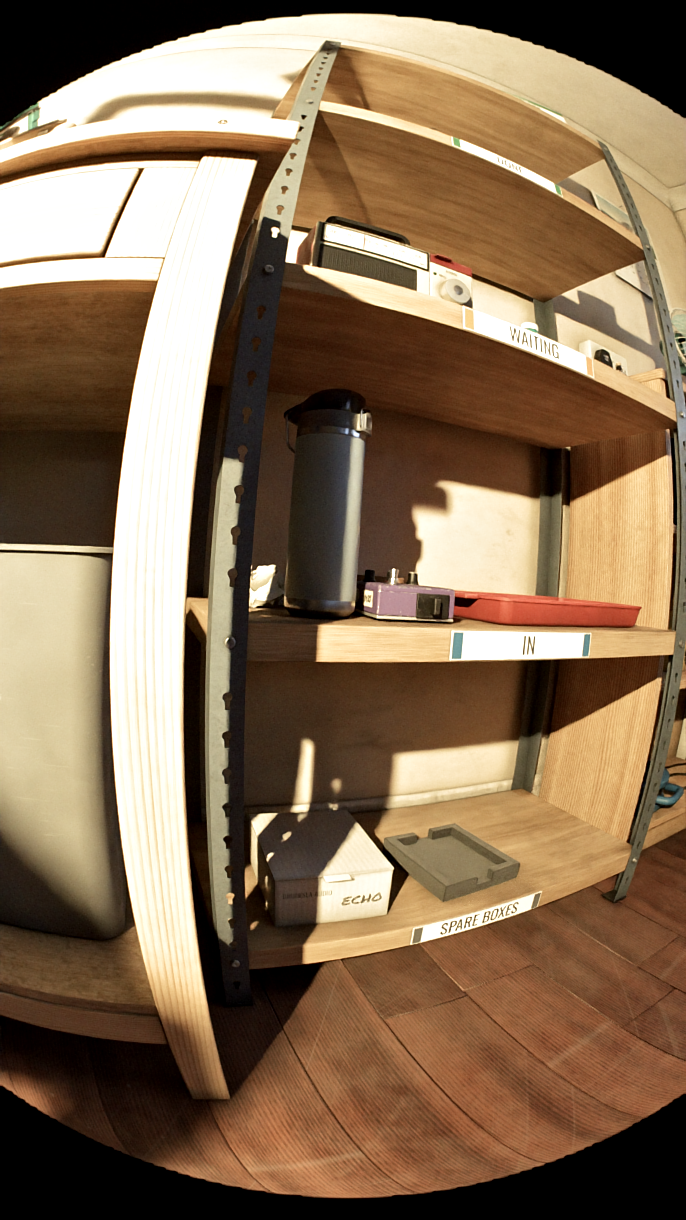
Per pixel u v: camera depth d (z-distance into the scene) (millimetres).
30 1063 259
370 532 975
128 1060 359
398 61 499
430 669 1041
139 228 266
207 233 279
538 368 650
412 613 624
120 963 360
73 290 270
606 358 1089
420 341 619
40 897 362
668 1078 238
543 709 1093
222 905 516
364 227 641
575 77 652
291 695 947
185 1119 272
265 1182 152
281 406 898
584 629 691
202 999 319
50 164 219
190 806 873
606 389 672
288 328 602
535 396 766
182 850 309
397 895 693
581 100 849
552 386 708
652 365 1251
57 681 355
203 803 903
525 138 745
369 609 641
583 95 797
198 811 878
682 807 989
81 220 245
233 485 491
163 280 274
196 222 275
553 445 1045
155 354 280
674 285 1322
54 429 681
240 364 481
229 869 730
